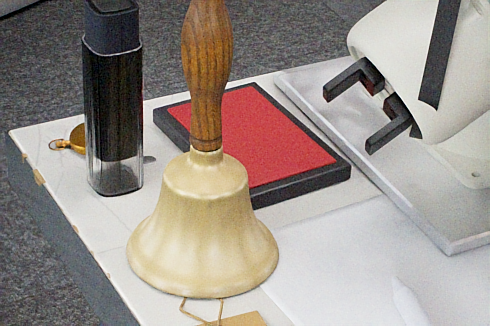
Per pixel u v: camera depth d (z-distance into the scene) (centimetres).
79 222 74.6
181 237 69.5
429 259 74.0
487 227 75.1
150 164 79.6
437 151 80.0
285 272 72.3
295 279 71.8
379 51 64.2
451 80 63.9
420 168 79.3
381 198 78.4
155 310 69.1
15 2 275.8
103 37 70.5
